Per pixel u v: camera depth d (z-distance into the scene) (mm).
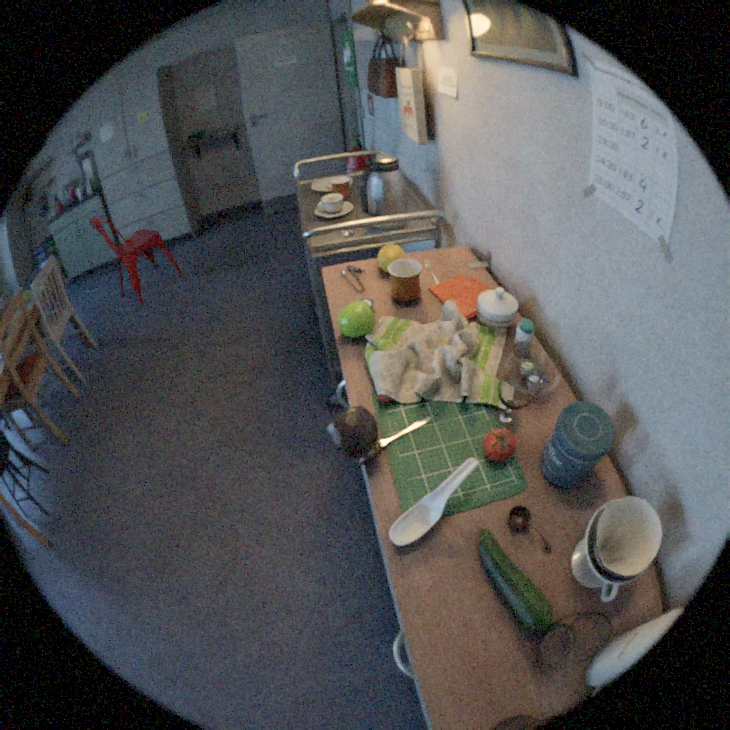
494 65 647
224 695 921
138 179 2760
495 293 850
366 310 846
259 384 2021
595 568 443
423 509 587
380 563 1350
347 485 1594
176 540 1428
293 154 3154
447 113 1019
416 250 1835
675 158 294
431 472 652
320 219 1424
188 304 2608
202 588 1279
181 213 3158
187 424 1867
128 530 1445
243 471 1666
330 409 1876
